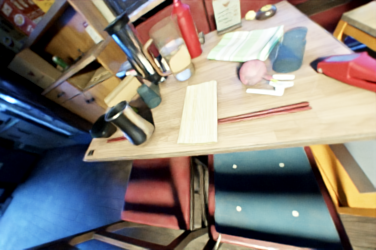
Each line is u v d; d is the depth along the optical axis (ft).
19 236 5.362
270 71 1.180
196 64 1.799
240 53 1.420
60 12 2.799
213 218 1.472
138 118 1.304
